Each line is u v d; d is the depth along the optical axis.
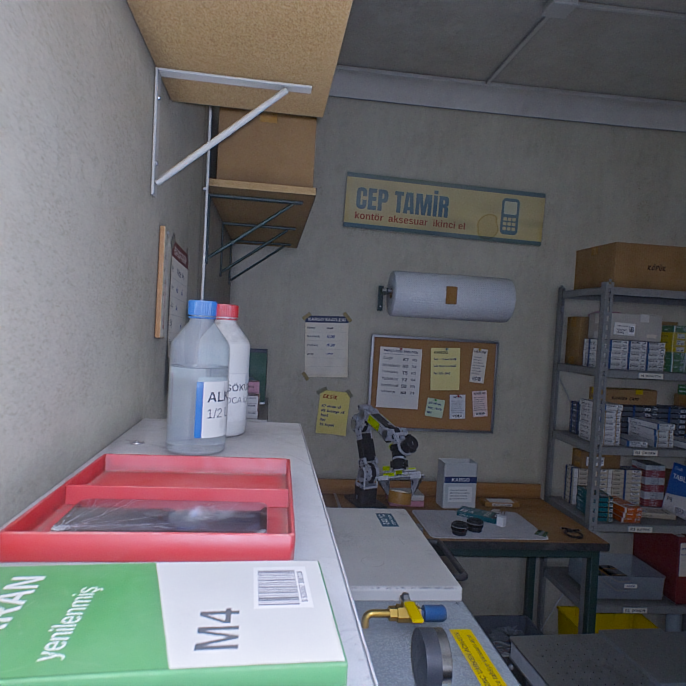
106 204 0.647
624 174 2.852
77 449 0.591
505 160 2.772
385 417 2.739
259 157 1.549
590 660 1.553
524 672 1.552
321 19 0.698
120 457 0.573
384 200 2.697
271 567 0.310
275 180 1.559
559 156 2.806
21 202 0.433
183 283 1.225
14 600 0.263
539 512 2.613
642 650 1.595
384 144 2.695
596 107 2.784
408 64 2.521
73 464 0.581
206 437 0.663
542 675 1.467
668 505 2.714
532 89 2.678
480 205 2.757
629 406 2.754
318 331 2.692
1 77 0.396
